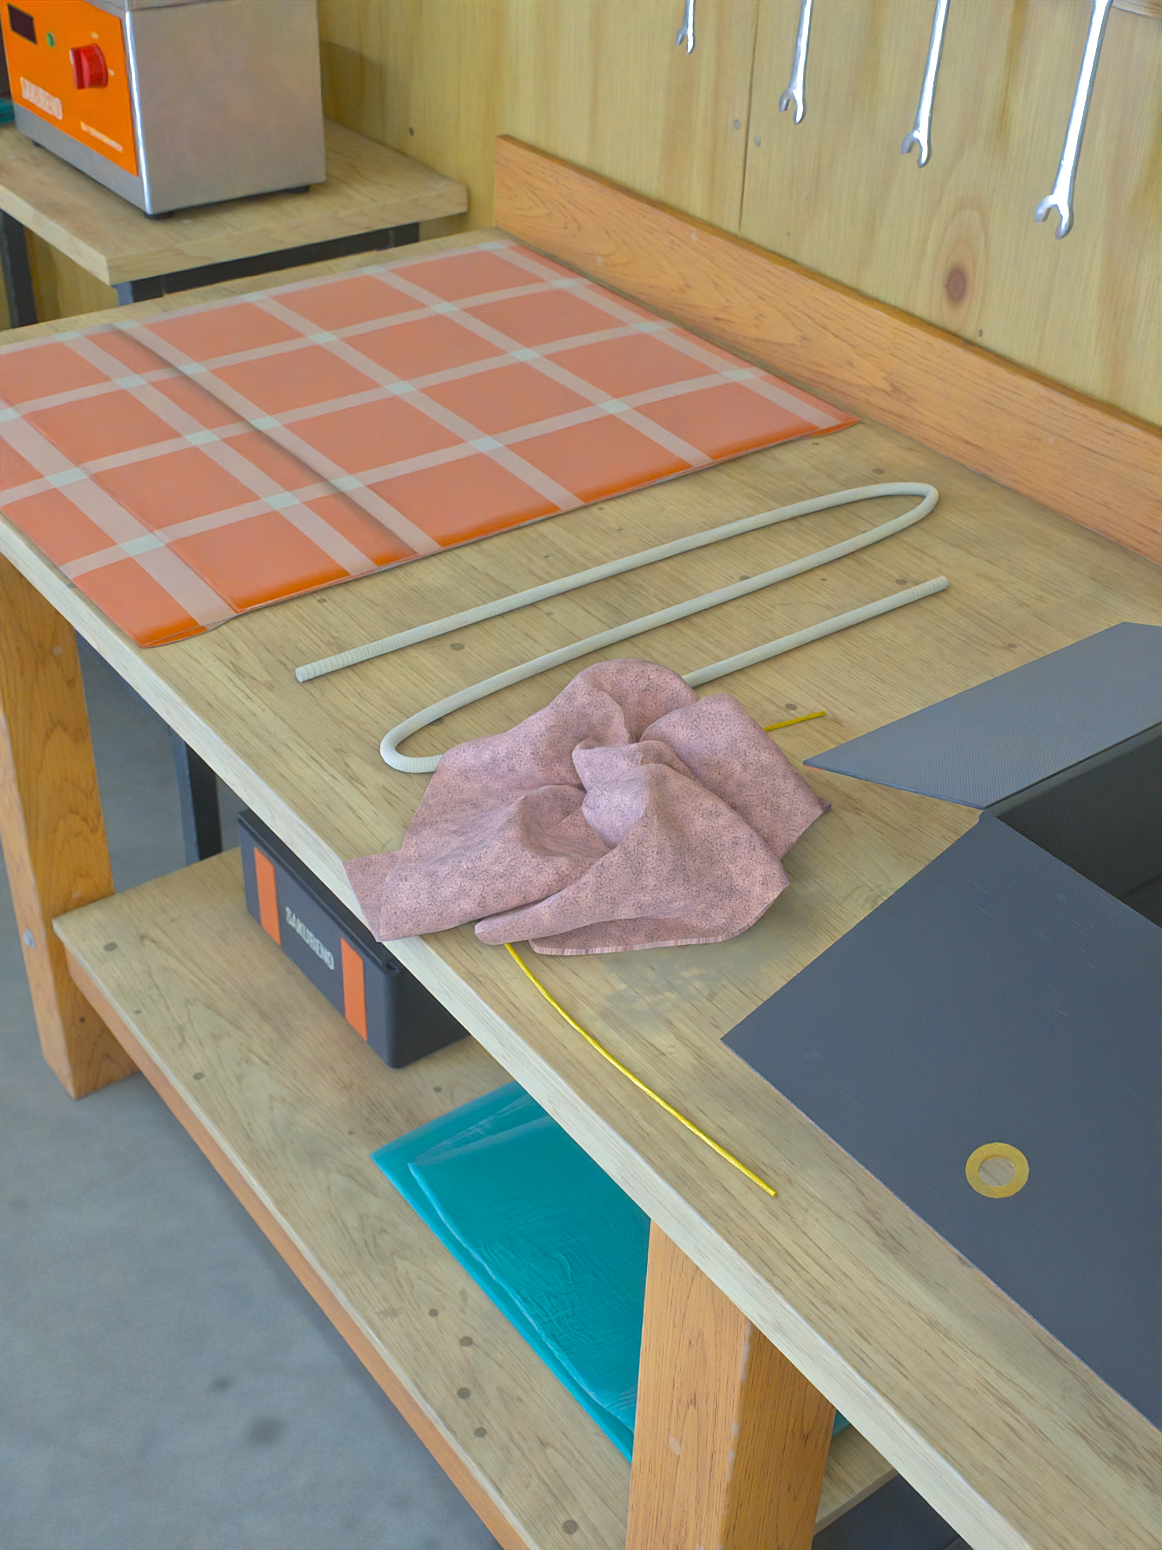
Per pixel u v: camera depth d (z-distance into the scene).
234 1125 1.779
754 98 1.701
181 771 2.357
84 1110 2.168
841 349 1.678
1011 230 1.509
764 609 1.390
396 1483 1.783
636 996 1.032
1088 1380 0.834
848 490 1.536
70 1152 2.114
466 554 1.444
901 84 1.552
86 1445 1.805
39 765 1.913
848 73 1.597
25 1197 2.058
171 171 1.952
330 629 1.346
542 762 1.161
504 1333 1.592
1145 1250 0.776
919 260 1.602
